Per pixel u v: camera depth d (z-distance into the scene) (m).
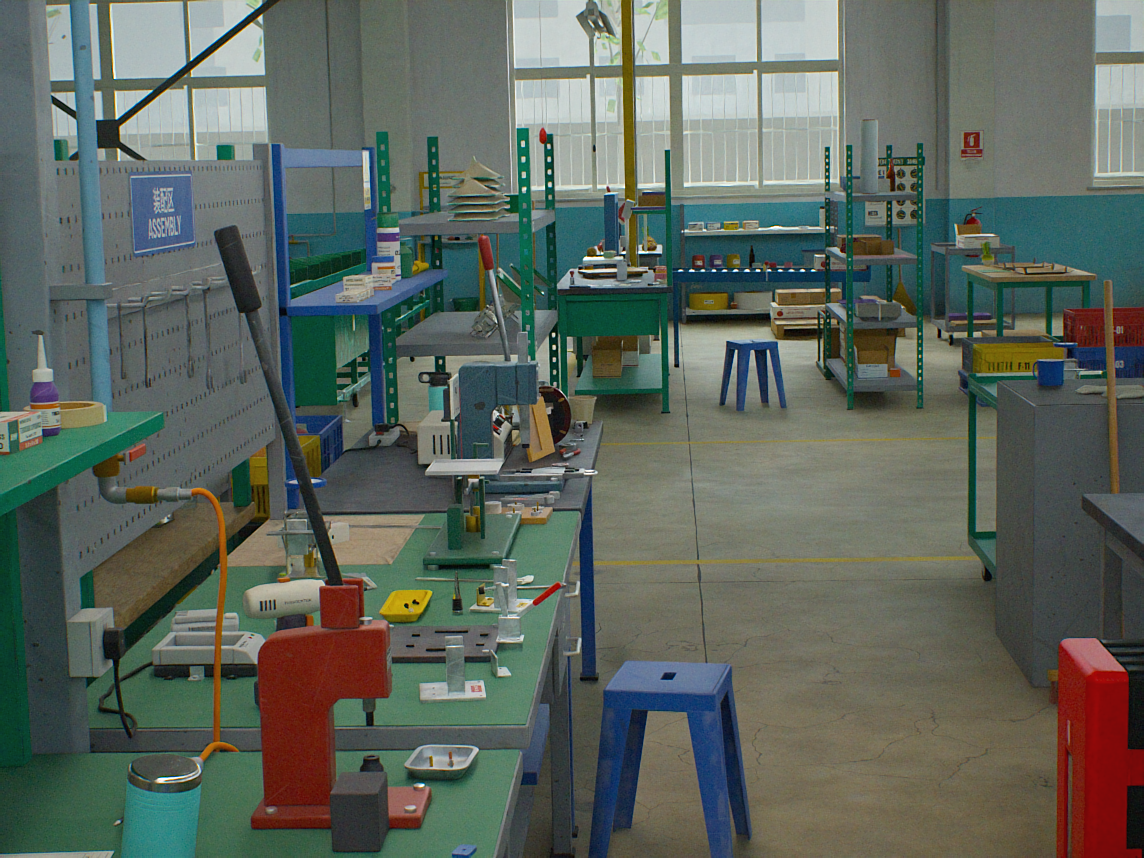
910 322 12.900
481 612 3.673
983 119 19.800
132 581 4.028
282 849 2.421
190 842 2.024
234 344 4.235
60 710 2.862
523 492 4.980
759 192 20.389
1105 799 3.732
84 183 2.782
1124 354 12.942
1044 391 6.396
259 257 4.509
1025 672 6.286
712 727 4.556
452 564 4.053
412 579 3.980
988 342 13.465
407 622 3.607
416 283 5.550
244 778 2.707
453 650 3.074
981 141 19.827
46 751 2.872
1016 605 6.430
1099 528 6.092
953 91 19.777
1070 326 13.094
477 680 3.190
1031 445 6.112
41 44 2.776
